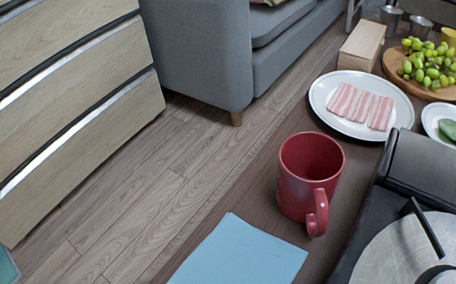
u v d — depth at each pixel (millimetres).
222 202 403
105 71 751
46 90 614
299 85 1146
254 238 353
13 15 468
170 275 328
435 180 278
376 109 493
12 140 572
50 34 566
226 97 850
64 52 618
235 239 356
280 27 908
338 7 1398
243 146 929
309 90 537
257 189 413
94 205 806
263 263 328
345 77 572
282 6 901
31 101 588
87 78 709
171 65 910
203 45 763
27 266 651
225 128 999
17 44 503
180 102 1135
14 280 607
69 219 772
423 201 279
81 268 654
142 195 823
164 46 867
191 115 1069
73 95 690
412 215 268
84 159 796
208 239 358
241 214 385
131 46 794
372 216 279
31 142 622
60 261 668
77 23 616
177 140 979
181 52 837
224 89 832
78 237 725
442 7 1390
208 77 839
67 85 663
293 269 318
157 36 854
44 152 675
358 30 658
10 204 608
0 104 522
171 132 1011
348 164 427
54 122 666
